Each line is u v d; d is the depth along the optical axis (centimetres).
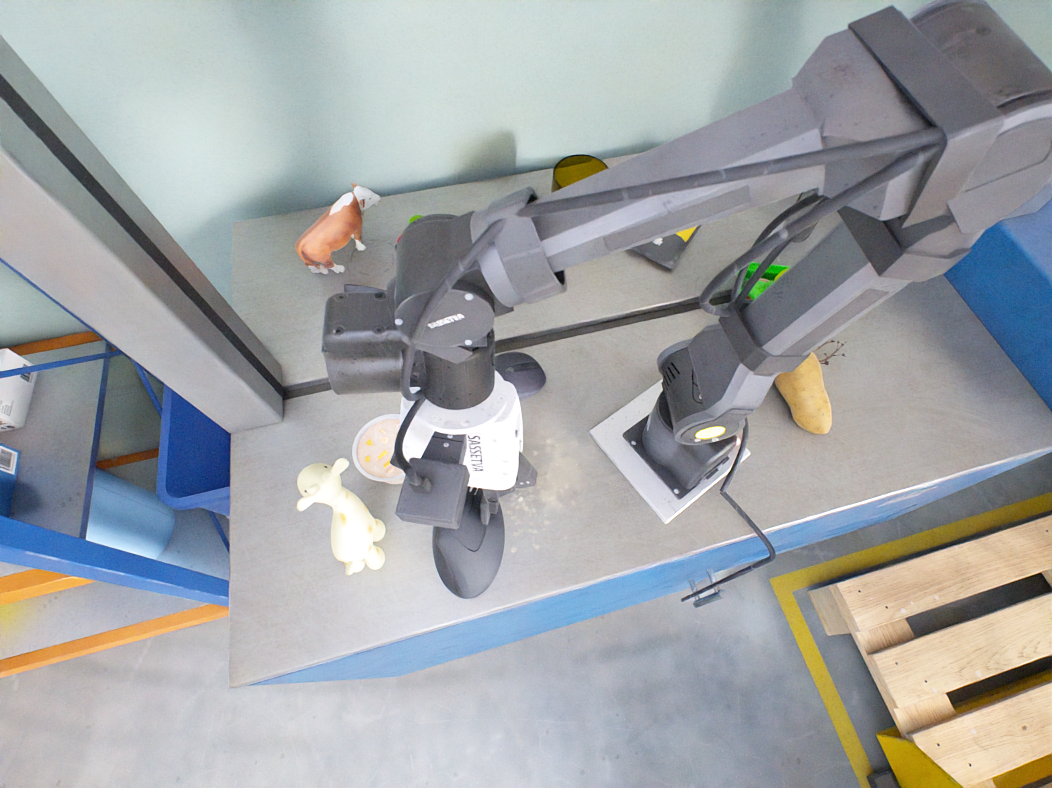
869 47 23.8
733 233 76.7
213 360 48.5
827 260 34.5
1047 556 118.1
